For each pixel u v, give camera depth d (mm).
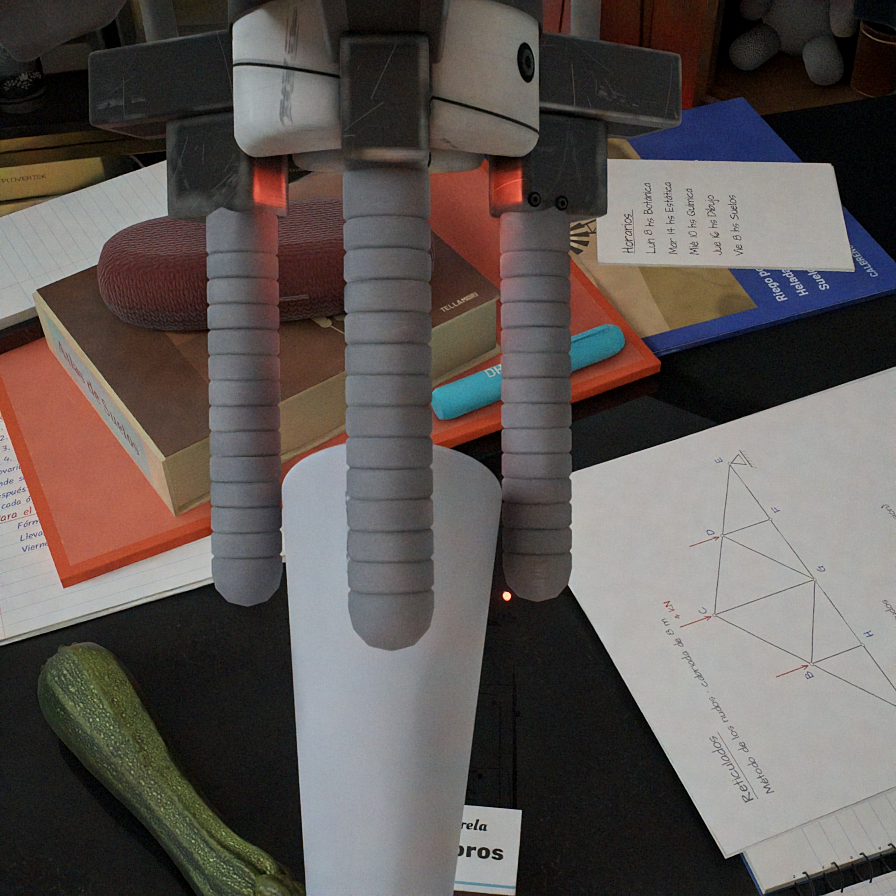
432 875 268
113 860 558
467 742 287
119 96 322
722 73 1669
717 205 828
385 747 273
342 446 301
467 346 716
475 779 582
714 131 886
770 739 572
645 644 606
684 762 565
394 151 245
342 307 676
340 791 271
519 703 608
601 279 785
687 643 606
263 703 609
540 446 317
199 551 650
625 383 724
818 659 599
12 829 569
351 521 260
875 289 775
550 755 589
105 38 1586
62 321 692
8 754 593
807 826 546
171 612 645
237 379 314
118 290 658
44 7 228
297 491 306
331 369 665
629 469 679
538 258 316
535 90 292
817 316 784
